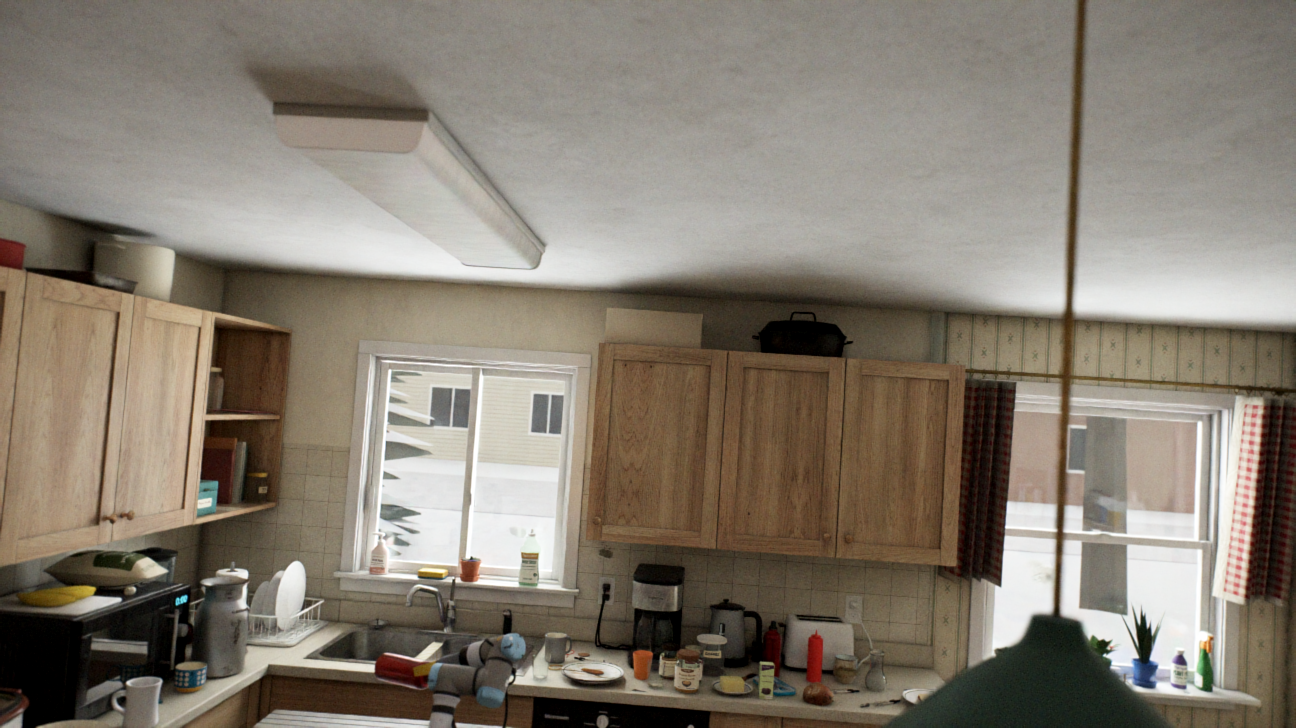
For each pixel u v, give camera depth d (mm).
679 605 3298
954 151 1554
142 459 2791
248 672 2942
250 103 1544
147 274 2914
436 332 3731
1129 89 1232
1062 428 820
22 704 1985
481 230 2171
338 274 3705
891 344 3639
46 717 2352
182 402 2992
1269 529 3412
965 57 1163
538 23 1145
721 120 1472
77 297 2440
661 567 3500
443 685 1994
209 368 3132
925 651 3547
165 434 2906
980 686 795
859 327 3649
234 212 2525
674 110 1438
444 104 1483
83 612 2421
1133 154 1507
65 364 2420
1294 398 3552
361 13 1149
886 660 3552
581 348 3699
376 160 1587
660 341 3415
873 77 1249
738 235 2386
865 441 3315
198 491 3111
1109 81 1209
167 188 2269
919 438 3307
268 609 3357
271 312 3770
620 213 2214
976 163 1614
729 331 3674
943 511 3280
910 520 3292
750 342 3667
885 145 1546
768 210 2080
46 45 1334
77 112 1664
